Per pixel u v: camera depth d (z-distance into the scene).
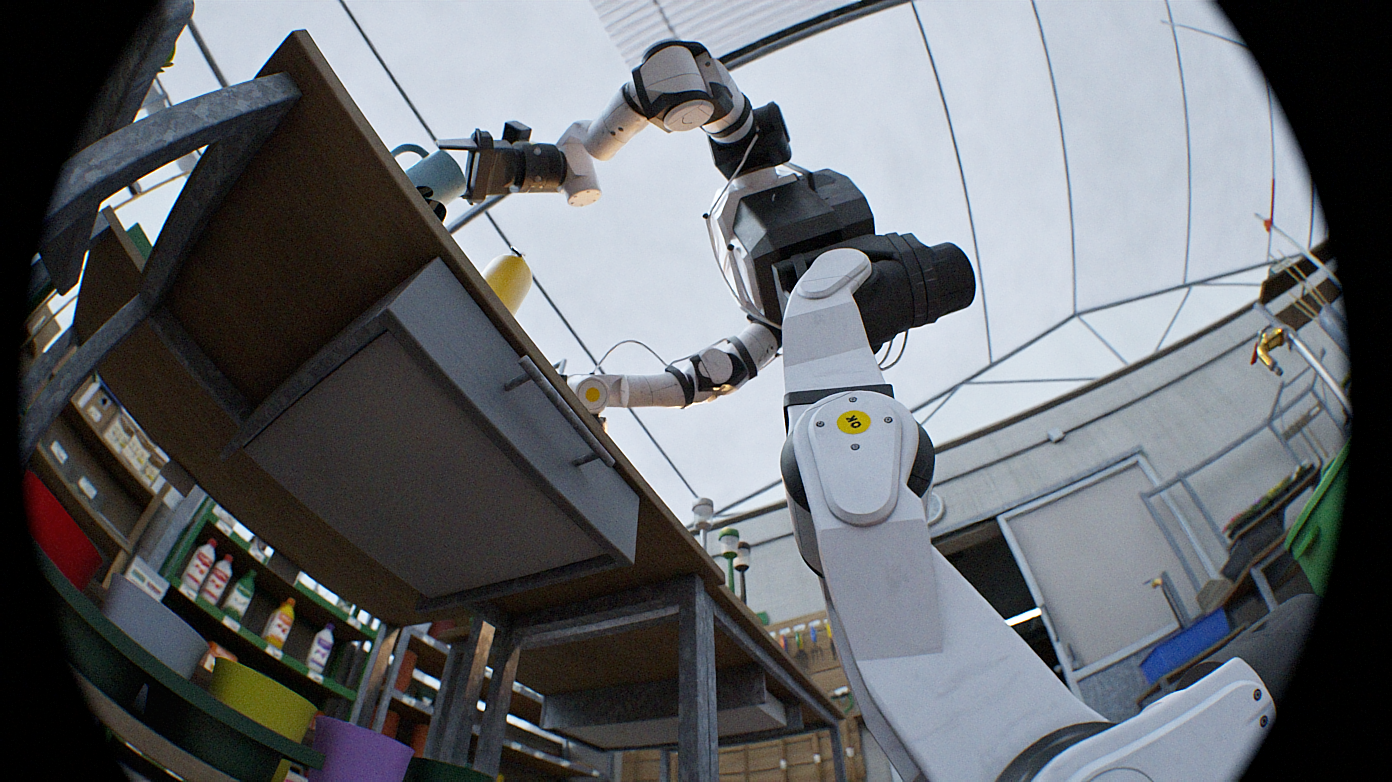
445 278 0.462
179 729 0.159
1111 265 3.670
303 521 0.883
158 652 0.267
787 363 0.580
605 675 1.303
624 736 1.431
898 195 3.214
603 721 1.299
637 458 4.150
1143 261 3.523
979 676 0.269
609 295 3.296
